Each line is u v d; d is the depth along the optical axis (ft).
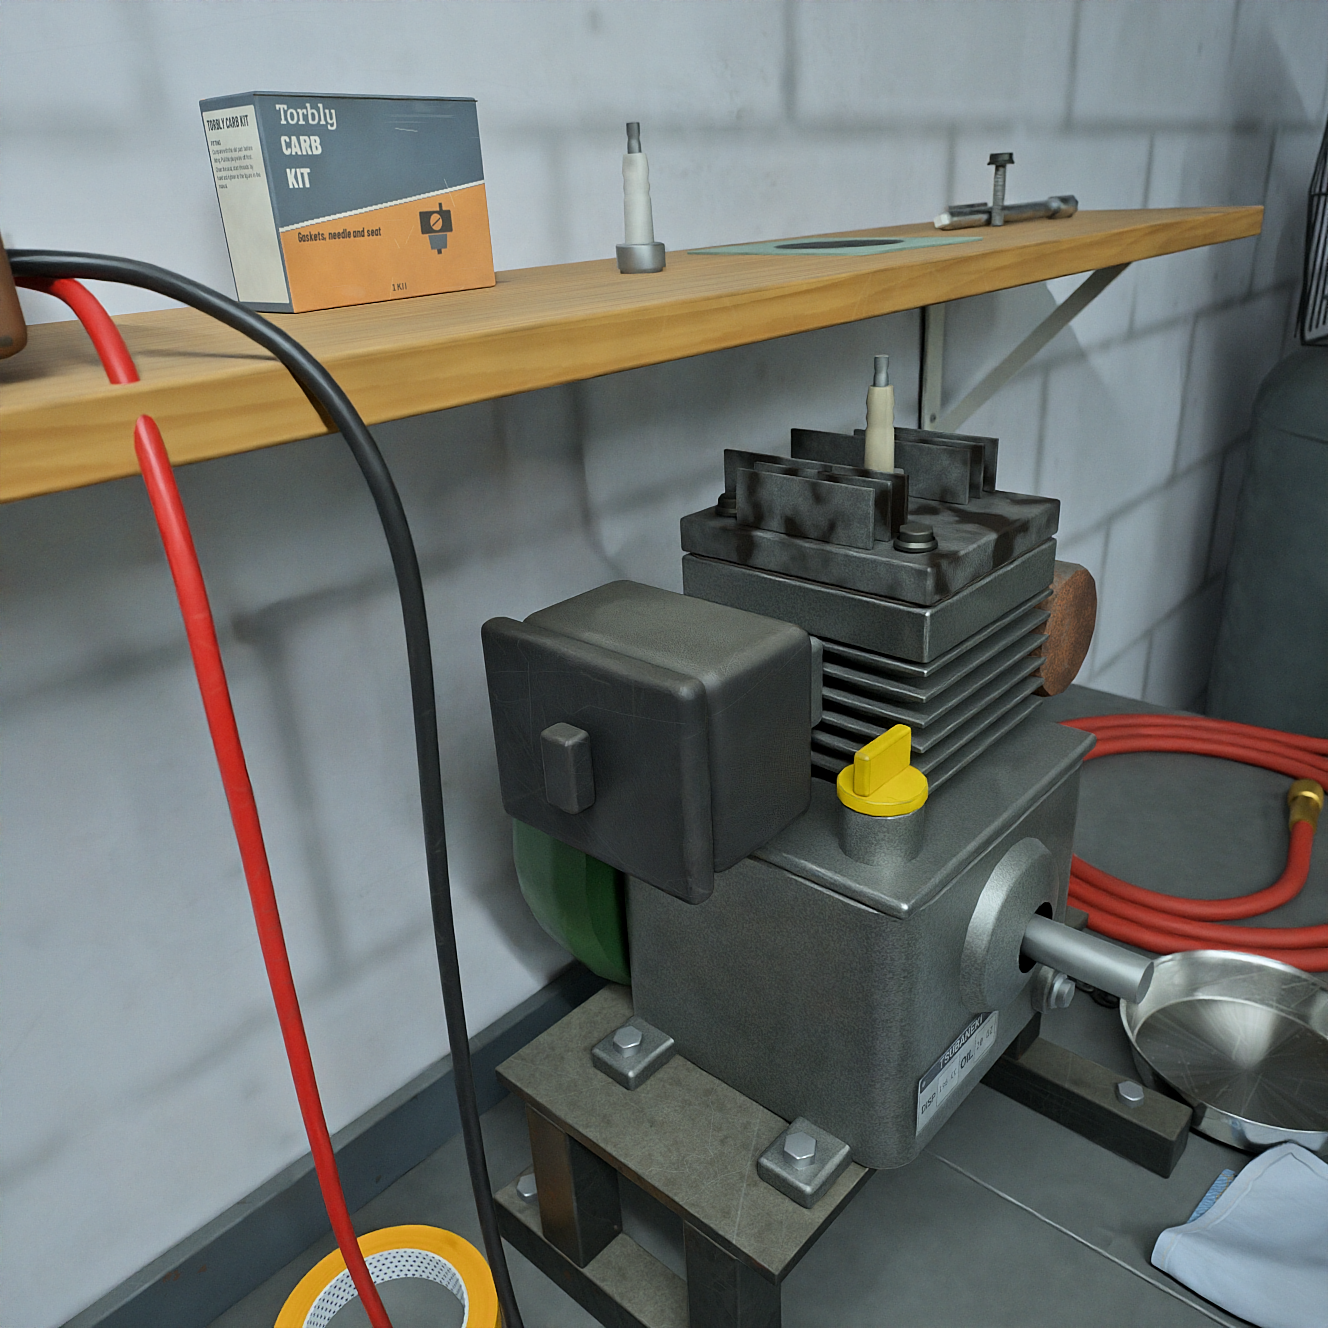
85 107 1.315
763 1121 1.604
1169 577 4.864
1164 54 3.540
